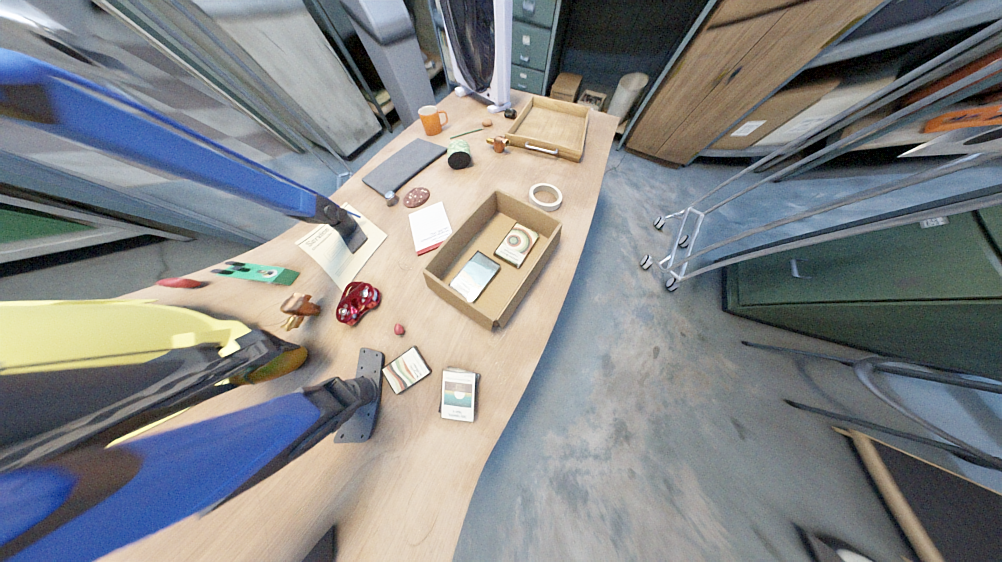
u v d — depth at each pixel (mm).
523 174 618
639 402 1062
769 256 1194
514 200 478
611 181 1726
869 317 1006
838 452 1046
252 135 1884
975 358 1071
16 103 254
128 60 2023
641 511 902
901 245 989
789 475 997
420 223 537
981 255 909
